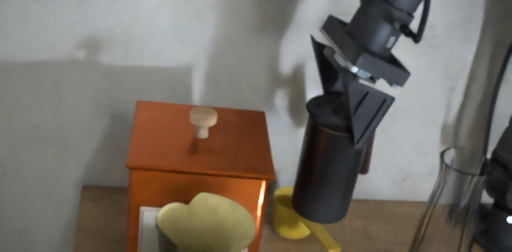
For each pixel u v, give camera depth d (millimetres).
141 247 833
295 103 1081
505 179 1004
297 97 1077
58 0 971
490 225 1070
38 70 1012
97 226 1009
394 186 1167
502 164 1027
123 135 1072
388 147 1133
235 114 918
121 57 1019
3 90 1018
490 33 1066
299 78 1064
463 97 1110
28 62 1005
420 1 808
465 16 1050
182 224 734
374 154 1136
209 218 738
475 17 1052
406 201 1173
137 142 825
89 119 1055
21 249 1142
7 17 972
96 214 1034
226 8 1005
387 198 1176
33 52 999
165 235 673
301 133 1105
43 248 1145
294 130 1101
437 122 1124
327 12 1024
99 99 1043
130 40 1009
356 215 1120
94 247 967
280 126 1095
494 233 1064
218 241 733
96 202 1060
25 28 982
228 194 810
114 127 1065
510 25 1064
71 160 1081
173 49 1023
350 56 805
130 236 828
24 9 970
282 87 1068
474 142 1149
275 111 1084
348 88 796
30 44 993
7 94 1022
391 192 1172
